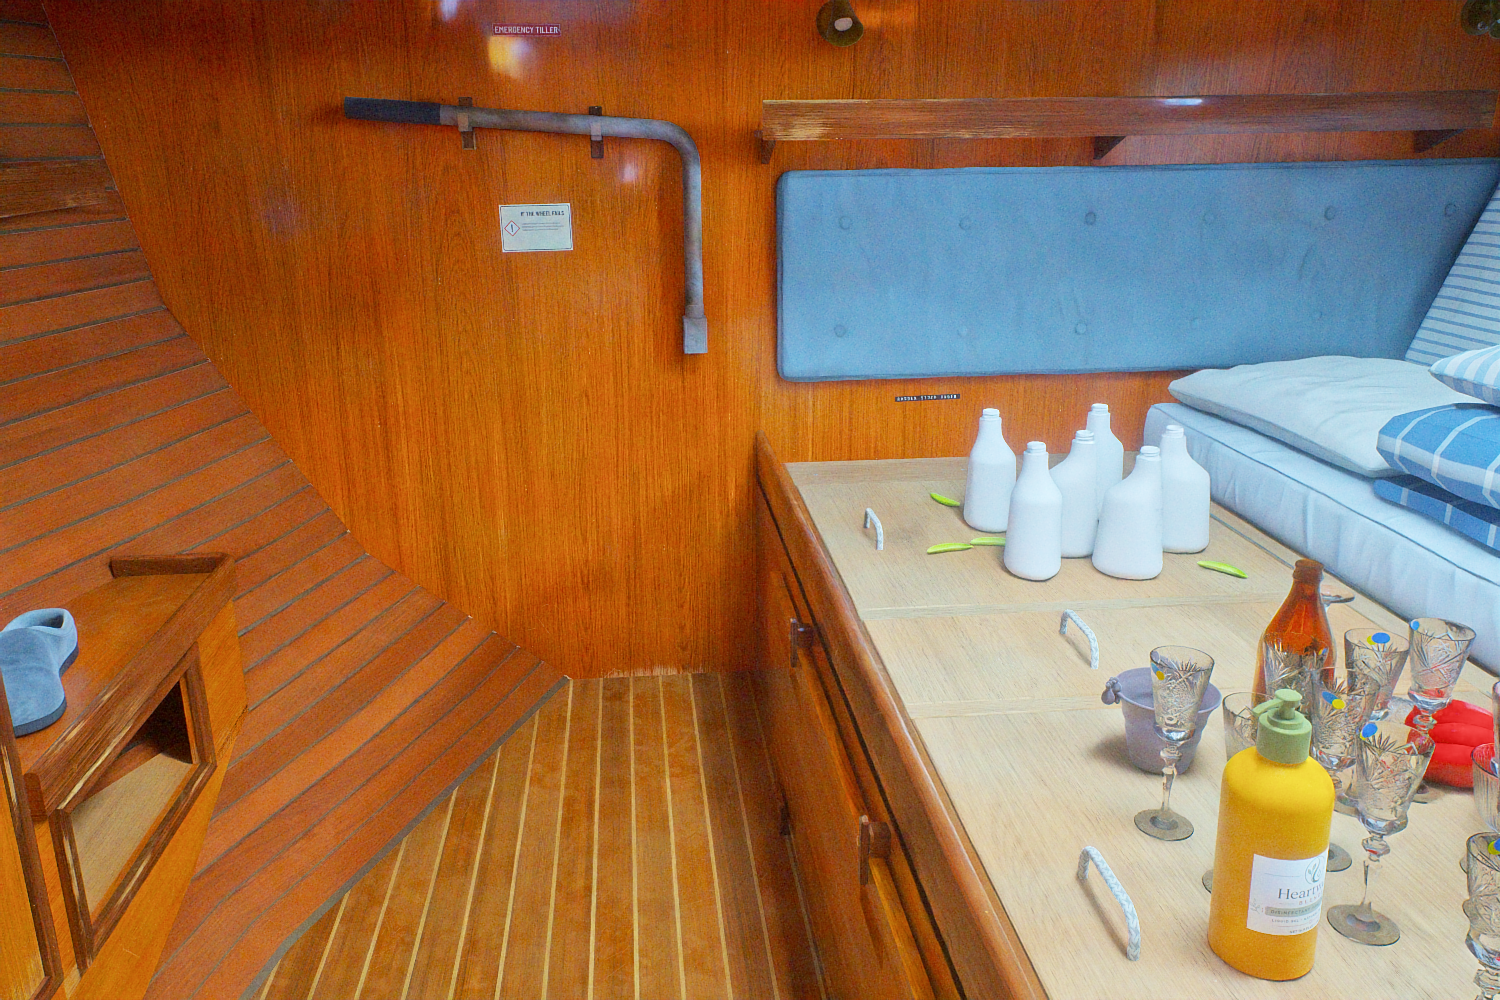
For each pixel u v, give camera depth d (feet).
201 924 5.375
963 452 8.062
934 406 7.943
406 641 7.462
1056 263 7.578
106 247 6.855
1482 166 7.708
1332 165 7.623
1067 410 8.046
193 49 6.859
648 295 7.531
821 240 7.391
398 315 7.415
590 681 8.244
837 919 4.767
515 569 7.994
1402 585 5.340
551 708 7.867
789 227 7.373
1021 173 7.431
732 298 7.590
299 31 6.884
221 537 6.749
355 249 7.272
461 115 6.888
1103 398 8.046
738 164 7.345
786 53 7.179
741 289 7.578
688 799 6.794
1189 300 7.744
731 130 7.280
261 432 7.485
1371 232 7.730
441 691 7.335
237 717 6.116
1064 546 6.104
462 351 7.520
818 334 7.574
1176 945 3.271
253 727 6.221
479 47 7.001
